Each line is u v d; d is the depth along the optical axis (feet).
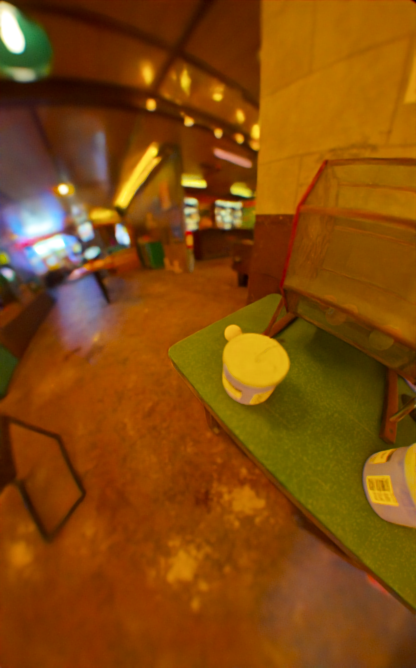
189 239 8.993
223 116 3.016
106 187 8.298
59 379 3.742
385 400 0.550
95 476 1.934
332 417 0.577
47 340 5.621
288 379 0.784
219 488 1.887
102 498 1.666
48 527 1.090
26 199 4.796
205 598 0.698
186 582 0.857
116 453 2.313
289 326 1.162
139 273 13.045
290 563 0.919
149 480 1.988
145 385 3.569
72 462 2.054
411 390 0.554
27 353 4.944
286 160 0.784
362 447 0.436
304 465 0.451
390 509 0.196
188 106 2.455
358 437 0.474
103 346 4.878
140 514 1.556
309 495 0.364
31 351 5.038
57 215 9.976
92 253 19.732
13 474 0.877
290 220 1.125
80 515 1.382
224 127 3.521
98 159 4.502
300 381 0.763
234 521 1.484
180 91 1.818
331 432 0.526
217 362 0.925
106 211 15.315
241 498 1.737
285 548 1.086
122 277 12.850
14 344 4.364
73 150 3.174
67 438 2.418
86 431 2.598
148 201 10.042
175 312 6.270
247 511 1.576
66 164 3.848
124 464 2.168
